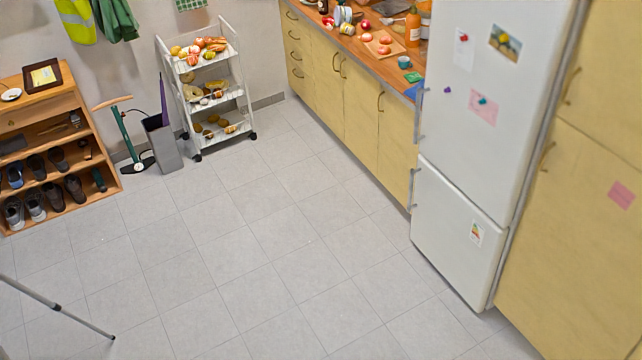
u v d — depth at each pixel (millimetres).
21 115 2795
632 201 1574
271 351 2563
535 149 1857
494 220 2143
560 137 1736
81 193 3300
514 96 1756
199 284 2871
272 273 2895
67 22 2827
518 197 2001
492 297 2532
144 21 3139
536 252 2089
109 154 3576
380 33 2890
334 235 3061
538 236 2039
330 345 2567
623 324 1808
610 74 1473
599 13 1429
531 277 2183
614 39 1419
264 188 3373
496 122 1891
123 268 2980
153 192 3408
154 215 3261
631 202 1579
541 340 2296
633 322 1762
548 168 1844
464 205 2300
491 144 1966
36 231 3223
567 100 1649
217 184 3425
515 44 1658
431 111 2242
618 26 1393
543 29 1536
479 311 2571
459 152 2175
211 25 3374
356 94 3000
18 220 3196
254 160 3571
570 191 1792
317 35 3158
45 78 2877
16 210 3220
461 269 2548
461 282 2600
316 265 2916
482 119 1955
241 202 3296
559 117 1709
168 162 3465
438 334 2574
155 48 3278
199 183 3442
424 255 2920
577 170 1726
